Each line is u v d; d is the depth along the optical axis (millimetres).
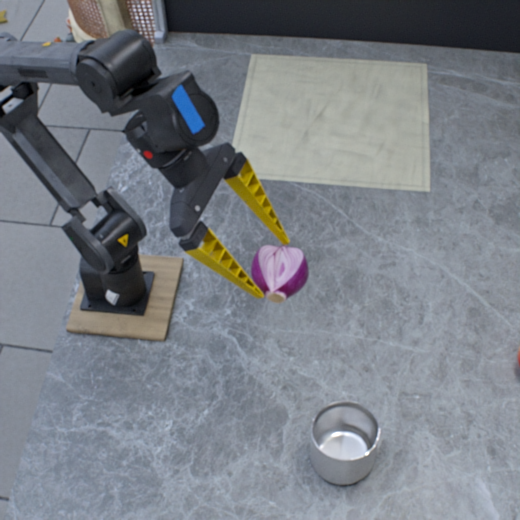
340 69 1612
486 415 1135
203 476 1096
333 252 1327
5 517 1064
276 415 1150
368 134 1493
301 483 1085
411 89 1569
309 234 1353
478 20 1589
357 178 1426
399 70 1605
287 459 1108
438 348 1208
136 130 909
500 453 1097
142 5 2047
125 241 1168
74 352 1226
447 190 1403
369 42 1666
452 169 1433
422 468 1090
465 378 1174
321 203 1394
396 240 1338
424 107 1535
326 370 1193
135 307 1257
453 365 1188
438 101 1546
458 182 1414
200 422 1147
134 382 1191
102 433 1141
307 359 1205
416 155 1456
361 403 1157
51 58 938
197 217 945
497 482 1071
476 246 1324
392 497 1066
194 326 1249
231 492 1080
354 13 1619
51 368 1210
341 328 1237
